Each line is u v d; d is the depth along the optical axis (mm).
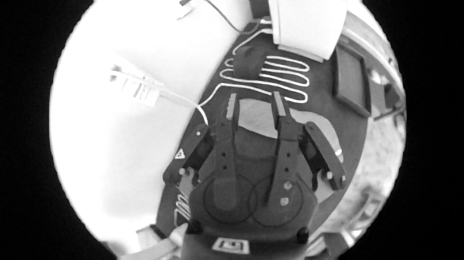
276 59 217
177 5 99
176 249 115
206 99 262
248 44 256
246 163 62
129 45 93
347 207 365
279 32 176
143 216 210
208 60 260
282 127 72
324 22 82
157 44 134
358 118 116
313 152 69
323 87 164
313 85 174
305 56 185
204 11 163
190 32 174
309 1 62
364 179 361
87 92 59
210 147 97
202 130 87
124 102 128
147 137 194
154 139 213
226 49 297
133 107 147
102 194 83
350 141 119
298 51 191
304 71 186
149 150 207
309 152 70
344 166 114
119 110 123
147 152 203
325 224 429
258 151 192
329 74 160
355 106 112
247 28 275
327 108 155
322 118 151
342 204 430
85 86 52
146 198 222
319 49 149
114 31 56
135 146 171
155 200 261
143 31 99
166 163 271
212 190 55
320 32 109
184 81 228
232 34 282
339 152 122
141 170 196
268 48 230
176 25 140
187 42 183
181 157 73
